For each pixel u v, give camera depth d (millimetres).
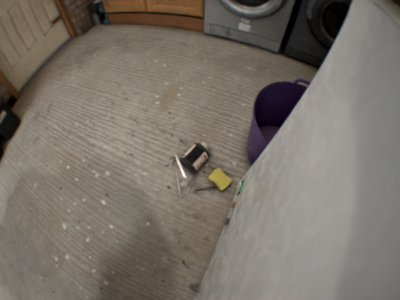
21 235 642
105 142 868
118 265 624
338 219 92
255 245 235
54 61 1260
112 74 1092
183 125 897
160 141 862
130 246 660
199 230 687
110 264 624
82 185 772
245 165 800
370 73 85
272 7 822
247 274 209
